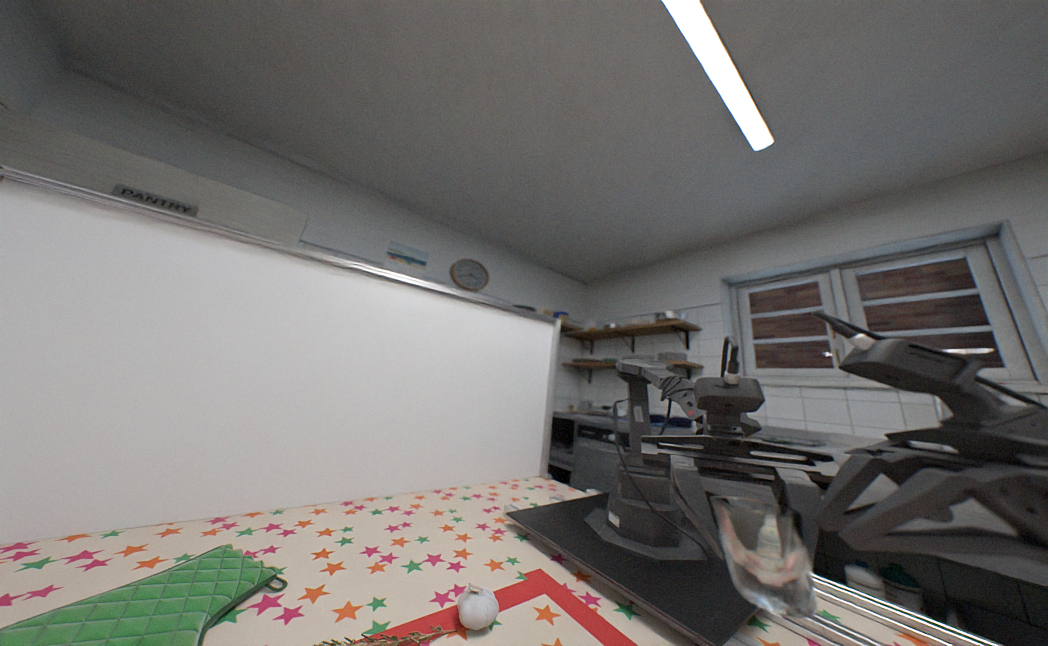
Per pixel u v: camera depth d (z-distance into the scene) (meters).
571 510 0.671
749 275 1.920
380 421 0.757
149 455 0.530
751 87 1.063
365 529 0.567
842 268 1.681
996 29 0.855
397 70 1.106
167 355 0.561
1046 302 1.115
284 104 1.287
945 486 0.164
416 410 0.814
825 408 1.476
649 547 0.517
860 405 1.393
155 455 0.534
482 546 0.541
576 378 2.672
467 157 1.499
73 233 0.520
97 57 1.151
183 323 0.580
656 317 2.058
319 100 1.254
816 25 0.879
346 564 0.457
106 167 1.055
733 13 0.868
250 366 0.628
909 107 1.086
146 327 0.552
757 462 0.271
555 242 2.270
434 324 0.884
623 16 0.895
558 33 0.951
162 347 0.559
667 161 1.420
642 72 1.044
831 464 0.256
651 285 2.405
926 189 1.420
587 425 1.835
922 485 0.172
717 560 0.506
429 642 0.332
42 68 1.086
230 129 1.420
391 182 1.737
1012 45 0.887
